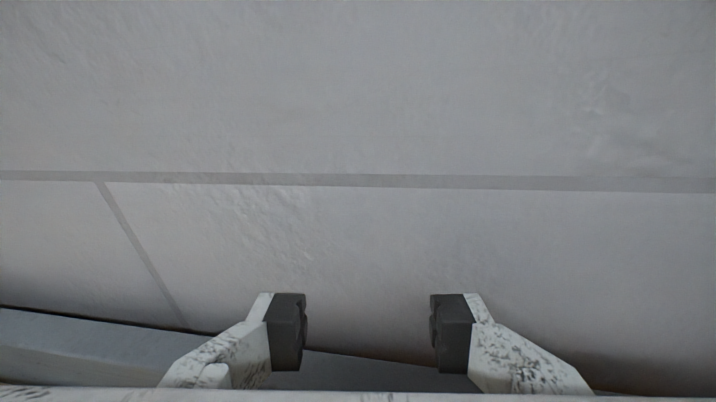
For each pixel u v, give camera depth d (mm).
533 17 75
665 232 96
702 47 72
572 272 111
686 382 130
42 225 158
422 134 95
